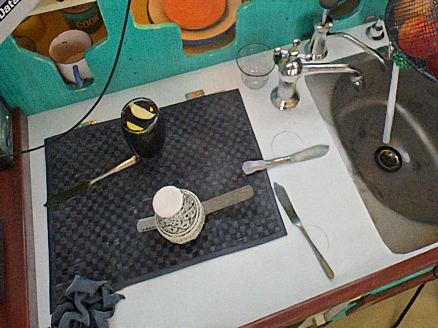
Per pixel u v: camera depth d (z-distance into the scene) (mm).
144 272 741
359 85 867
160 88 956
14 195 773
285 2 906
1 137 781
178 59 933
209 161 857
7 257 714
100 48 828
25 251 721
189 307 715
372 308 1472
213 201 792
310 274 746
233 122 908
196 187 827
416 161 1019
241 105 931
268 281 739
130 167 848
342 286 708
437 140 1025
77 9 1044
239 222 791
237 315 709
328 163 862
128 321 702
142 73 929
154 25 840
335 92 1025
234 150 872
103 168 846
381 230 789
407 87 1061
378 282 711
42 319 702
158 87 958
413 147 1040
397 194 974
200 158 861
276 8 911
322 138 893
